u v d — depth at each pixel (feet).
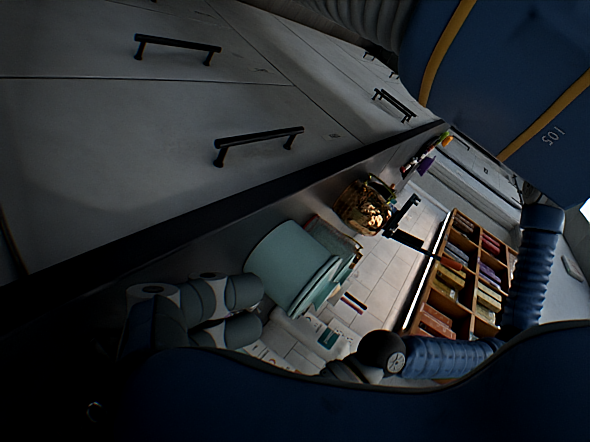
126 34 0.917
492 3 1.409
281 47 2.482
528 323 2.086
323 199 1.398
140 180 0.576
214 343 0.384
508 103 1.756
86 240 0.349
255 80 1.601
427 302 3.538
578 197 2.056
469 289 4.191
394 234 3.175
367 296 3.194
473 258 5.153
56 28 0.558
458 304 3.512
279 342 1.982
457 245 5.419
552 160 1.953
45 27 0.509
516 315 2.152
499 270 5.392
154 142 0.706
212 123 1.015
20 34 0.395
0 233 0.194
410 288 3.822
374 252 4.018
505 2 1.392
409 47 1.688
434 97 2.035
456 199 9.804
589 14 1.330
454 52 1.621
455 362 1.504
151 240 0.456
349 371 1.081
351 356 1.233
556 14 1.365
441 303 3.519
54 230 0.294
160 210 0.570
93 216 0.396
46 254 0.253
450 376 1.479
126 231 0.450
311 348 1.910
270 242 0.960
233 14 2.267
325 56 3.355
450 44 1.595
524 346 0.171
